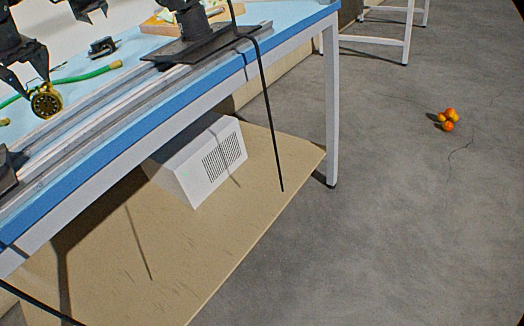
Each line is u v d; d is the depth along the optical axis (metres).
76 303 0.847
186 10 0.456
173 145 1.059
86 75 0.645
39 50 0.413
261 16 0.739
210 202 1.097
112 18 1.105
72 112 0.424
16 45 0.381
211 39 0.508
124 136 0.373
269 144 1.302
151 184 1.260
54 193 0.314
